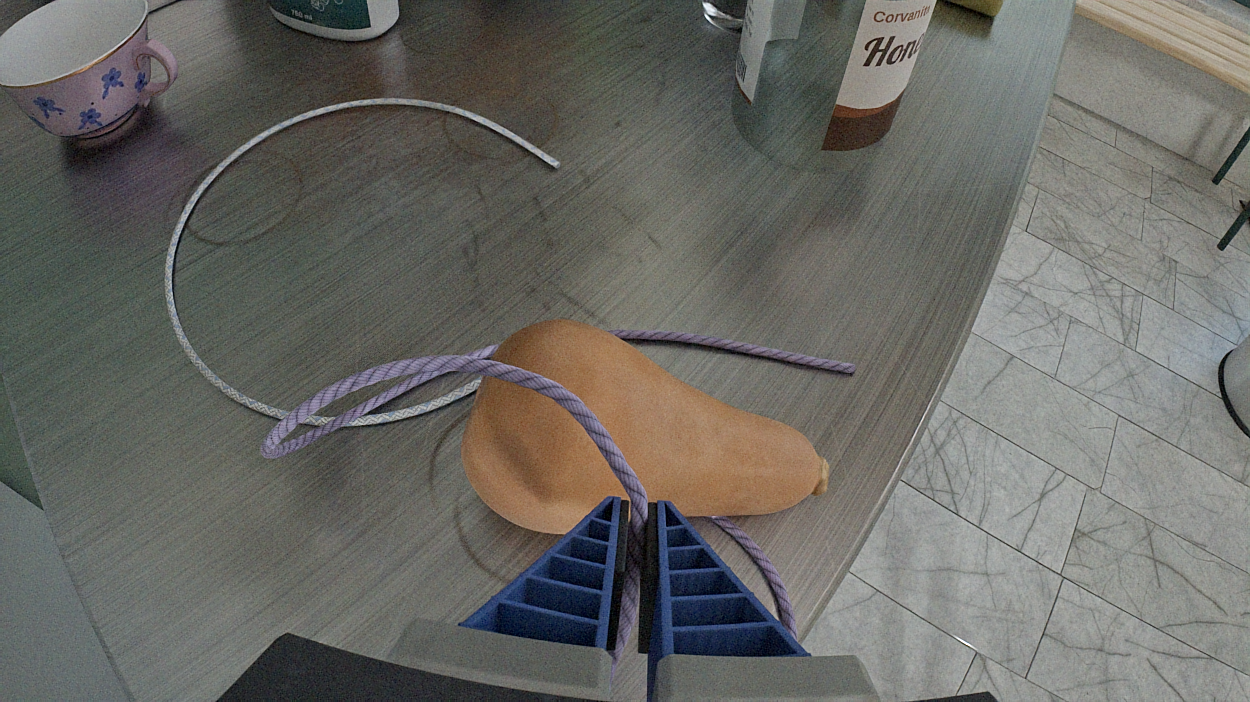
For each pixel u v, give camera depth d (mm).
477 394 194
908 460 206
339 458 202
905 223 302
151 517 171
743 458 174
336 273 270
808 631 159
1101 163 1452
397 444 209
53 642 315
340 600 161
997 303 1122
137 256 265
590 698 58
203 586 156
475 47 418
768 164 337
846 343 247
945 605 682
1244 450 772
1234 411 830
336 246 282
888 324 254
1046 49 442
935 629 656
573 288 271
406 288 266
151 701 122
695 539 109
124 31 361
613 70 402
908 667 618
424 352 241
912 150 347
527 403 164
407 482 197
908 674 610
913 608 686
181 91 368
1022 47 443
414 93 377
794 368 239
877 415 220
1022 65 422
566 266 280
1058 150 1498
